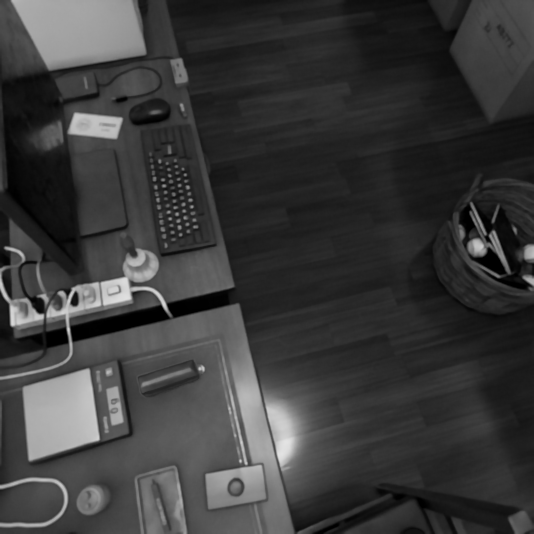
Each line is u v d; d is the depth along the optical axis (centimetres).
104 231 108.9
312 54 233.2
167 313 104.6
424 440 161.3
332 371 170.0
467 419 164.5
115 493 84.6
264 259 187.2
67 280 105.1
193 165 116.5
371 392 167.3
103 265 106.8
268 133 212.6
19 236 109.2
